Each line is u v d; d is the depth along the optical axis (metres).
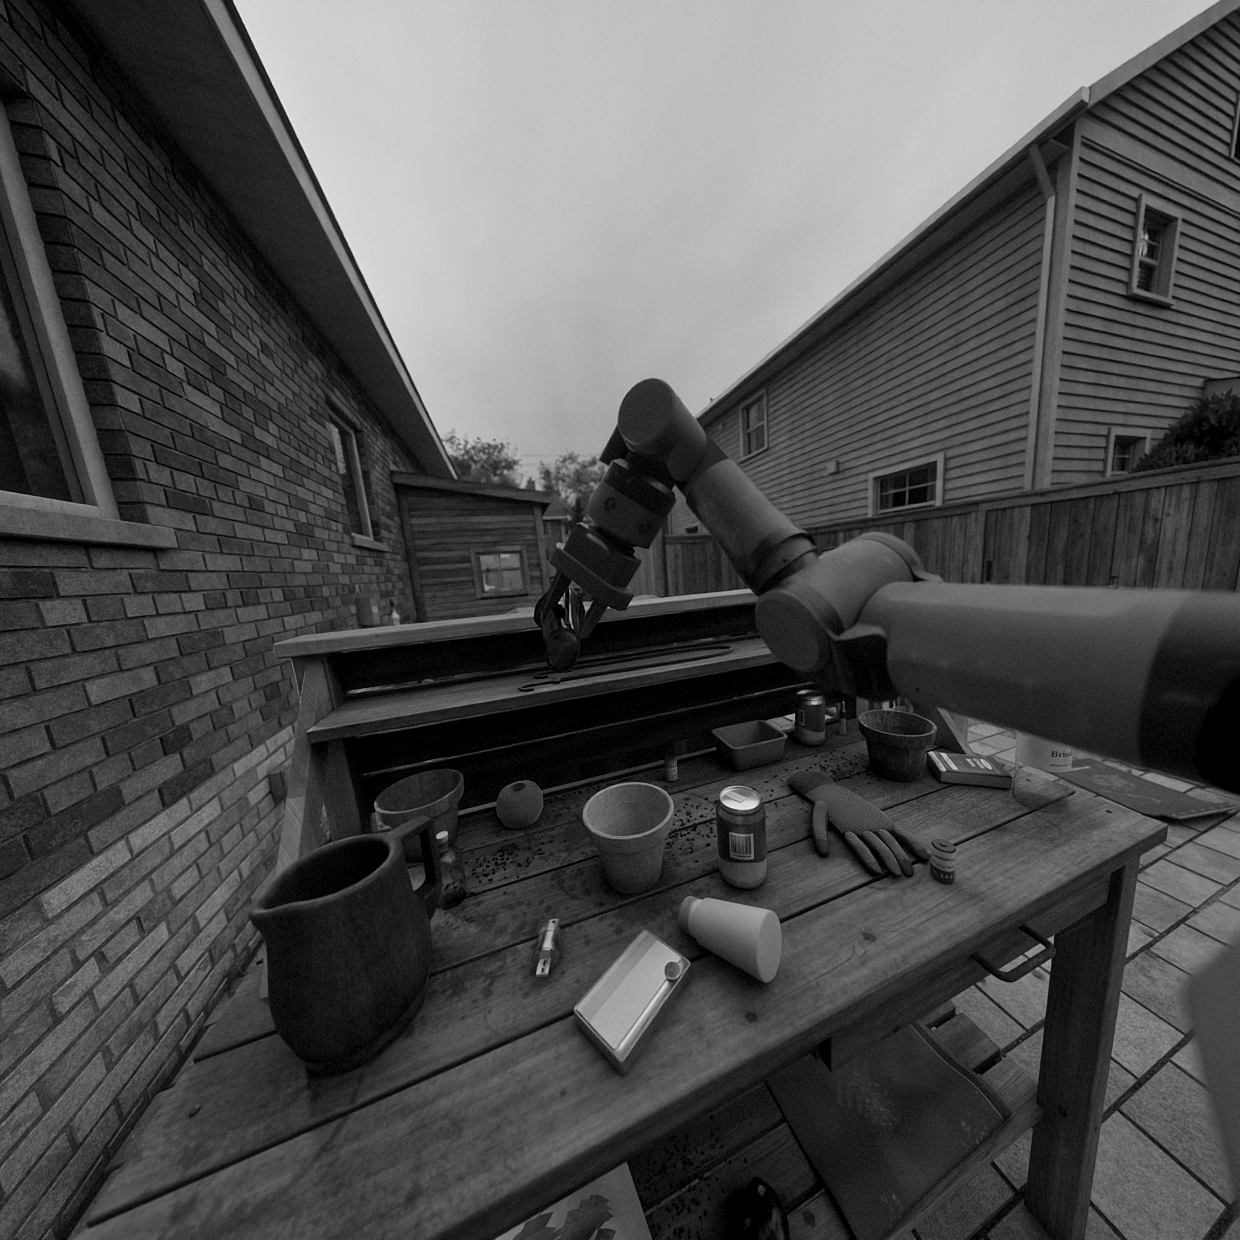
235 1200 0.288
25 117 1.105
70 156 1.195
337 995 0.339
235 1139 0.320
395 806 0.654
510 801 0.672
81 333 1.191
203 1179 0.300
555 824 0.691
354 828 0.672
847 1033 0.437
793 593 0.303
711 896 0.519
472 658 0.738
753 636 0.945
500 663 0.756
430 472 6.950
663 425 0.374
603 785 0.804
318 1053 0.342
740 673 0.946
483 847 0.651
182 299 1.572
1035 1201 0.771
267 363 2.144
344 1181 0.293
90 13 1.284
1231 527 2.713
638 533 0.438
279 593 1.974
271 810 1.710
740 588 6.458
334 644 0.616
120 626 1.152
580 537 0.466
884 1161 0.674
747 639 0.941
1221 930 1.297
